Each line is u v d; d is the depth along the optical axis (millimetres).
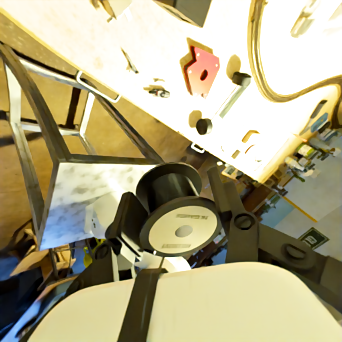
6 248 1879
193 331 53
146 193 159
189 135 651
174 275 67
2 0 273
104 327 63
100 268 98
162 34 382
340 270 70
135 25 346
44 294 1393
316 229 2547
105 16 316
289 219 2732
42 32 293
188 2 305
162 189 139
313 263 71
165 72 441
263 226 88
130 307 62
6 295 2316
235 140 872
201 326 53
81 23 306
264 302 52
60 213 595
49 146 554
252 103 710
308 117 1289
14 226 1752
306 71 839
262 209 2950
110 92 1446
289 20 578
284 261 74
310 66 830
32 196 766
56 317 73
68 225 653
